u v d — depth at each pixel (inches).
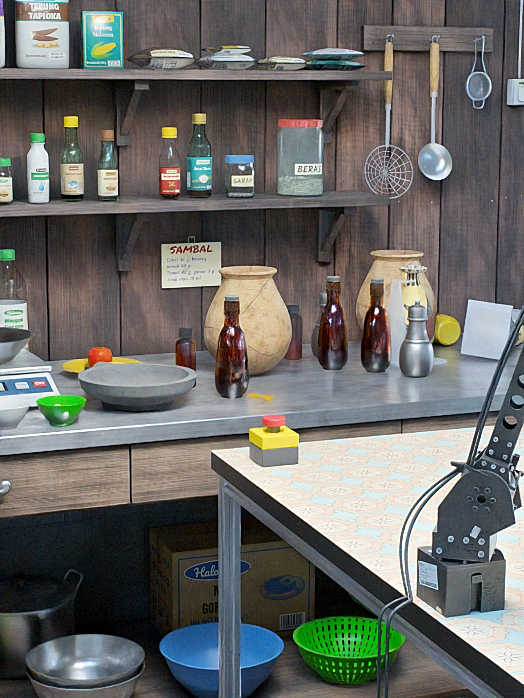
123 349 137.19
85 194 133.34
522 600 73.99
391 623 77.38
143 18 132.56
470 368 131.71
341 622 133.43
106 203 126.47
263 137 138.79
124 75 124.65
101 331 136.10
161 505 141.25
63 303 134.30
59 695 116.92
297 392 121.28
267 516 95.50
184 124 135.68
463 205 148.01
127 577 141.21
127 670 117.76
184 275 137.92
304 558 136.94
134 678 118.56
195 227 137.79
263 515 95.72
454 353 138.98
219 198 132.31
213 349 126.66
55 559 138.16
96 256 134.71
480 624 70.70
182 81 134.91
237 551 104.11
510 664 65.84
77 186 127.59
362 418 116.43
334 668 125.12
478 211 148.77
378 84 142.28
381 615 72.53
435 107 144.98
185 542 135.29
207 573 133.85
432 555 71.91
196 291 138.91
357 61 141.05
